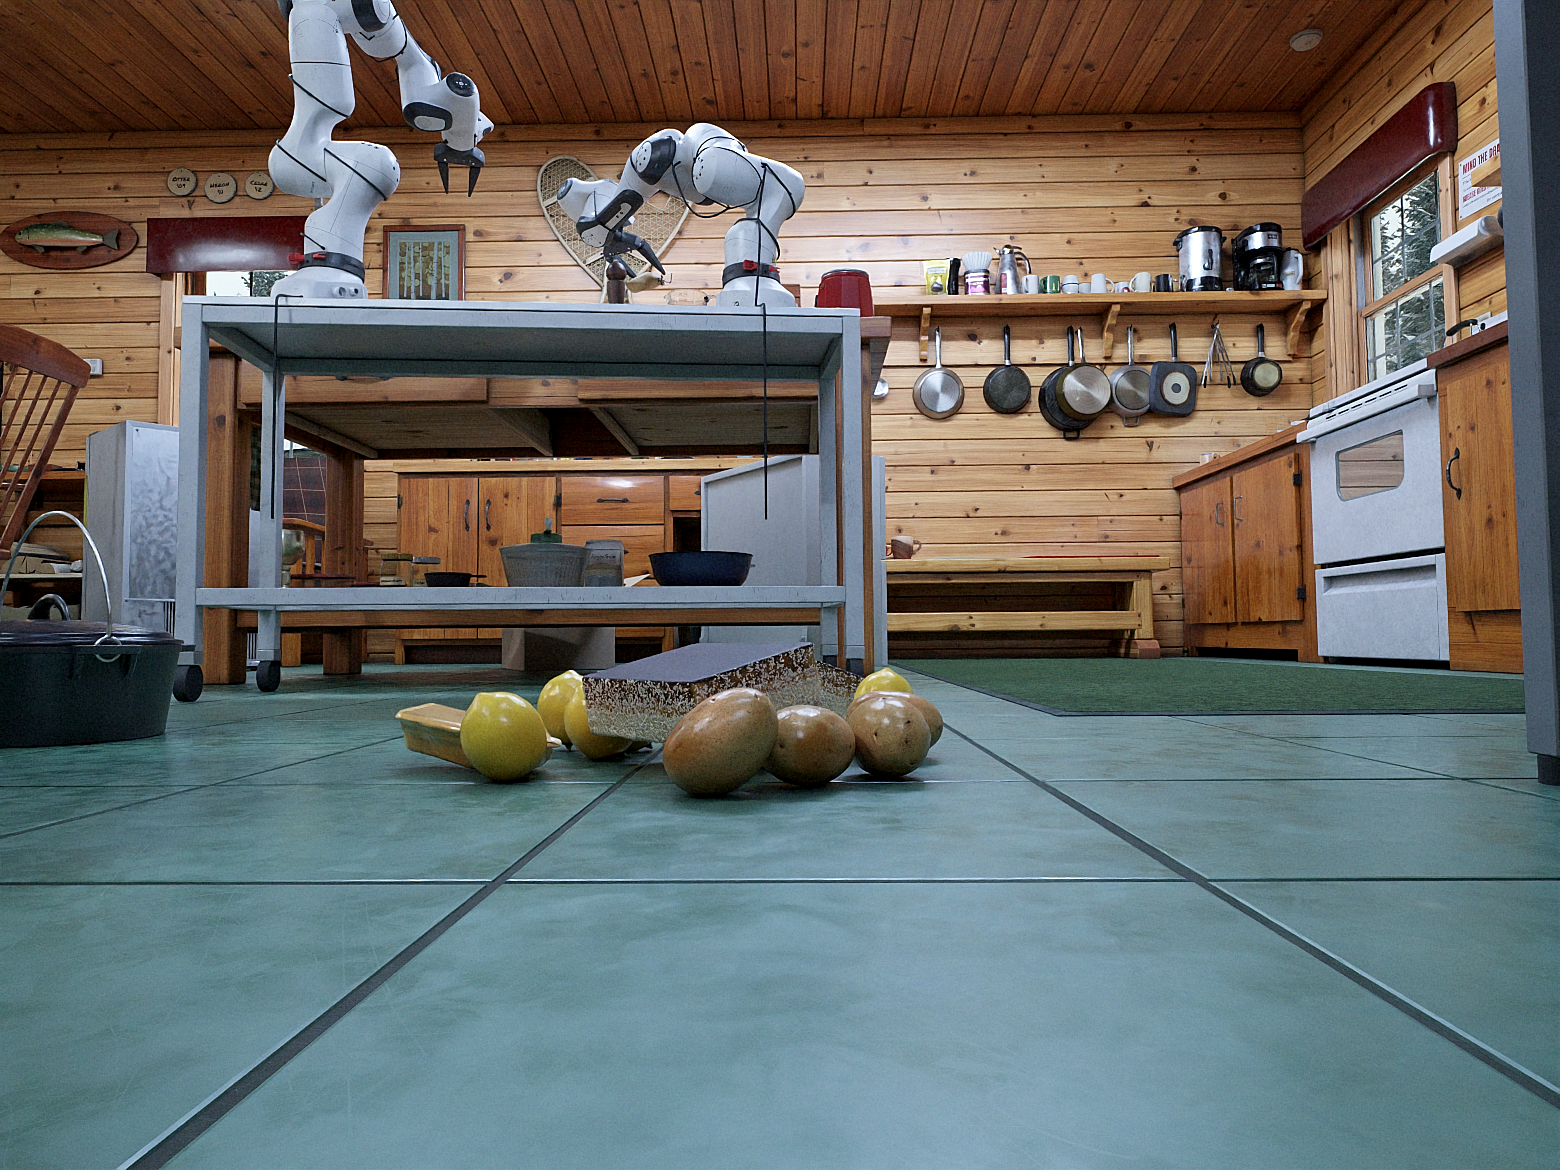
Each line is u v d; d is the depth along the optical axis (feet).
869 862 1.633
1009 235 16.967
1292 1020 0.952
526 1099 0.801
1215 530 15.075
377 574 16.881
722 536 13.370
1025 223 16.973
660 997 1.025
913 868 1.588
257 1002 1.023
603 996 1.030
